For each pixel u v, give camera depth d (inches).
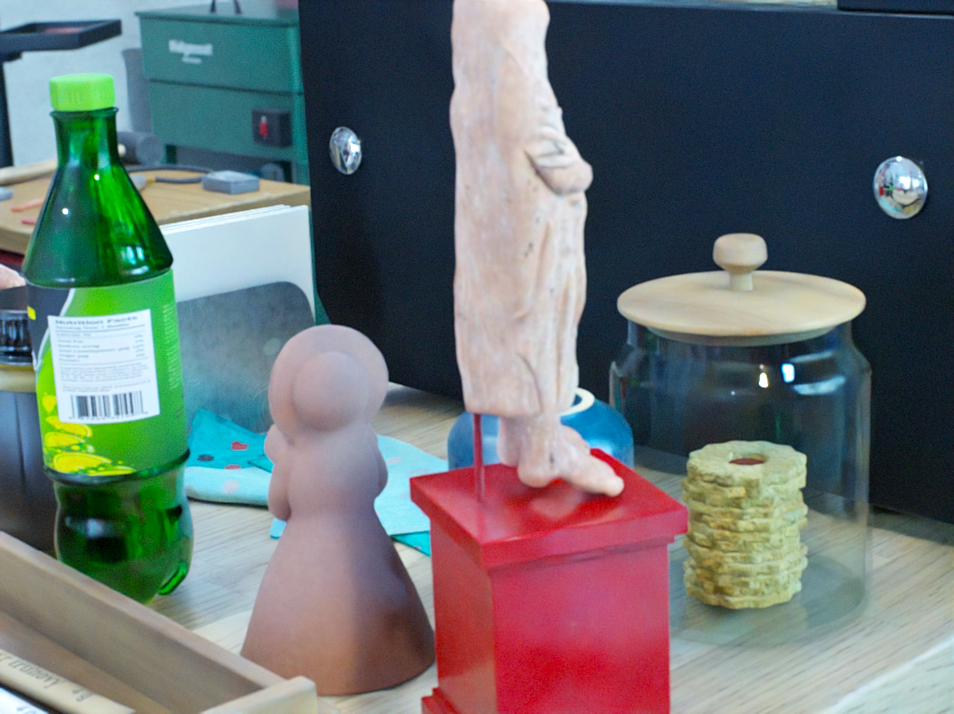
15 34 140.11
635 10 36.18
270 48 168.39
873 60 32.61
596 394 39.11
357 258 43.69
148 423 31.59
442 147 40.85
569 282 24.84
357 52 42.17
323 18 42.75
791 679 29.02
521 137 23.69
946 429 33.15
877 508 36.12
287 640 29.28
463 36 24.20
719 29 34.84
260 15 170.96
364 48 41.97
